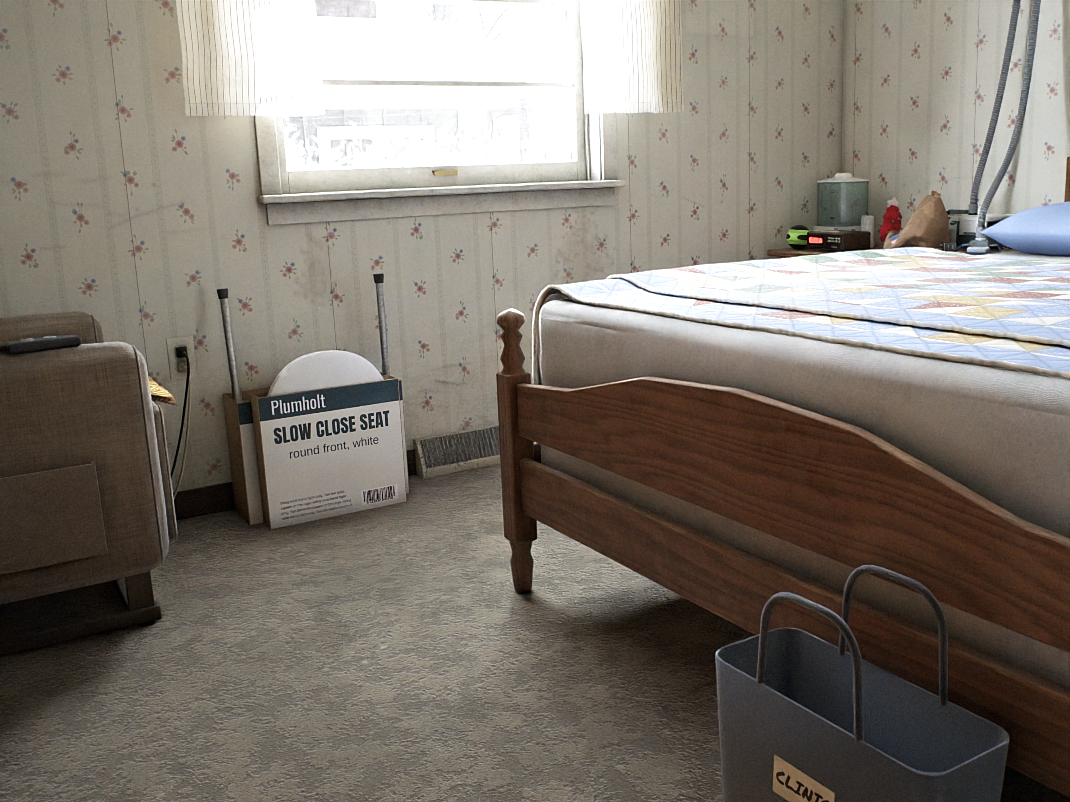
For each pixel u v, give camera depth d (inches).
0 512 71.05
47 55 96.22
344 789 59.45
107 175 100.80
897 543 50.05
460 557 95.97
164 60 101.69
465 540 100.47
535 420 80.48
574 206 128.71
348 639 79.40
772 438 56.91
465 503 112.04
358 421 108.78
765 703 48.54
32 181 97.42
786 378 58.10
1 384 70.79
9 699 71.37
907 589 52.38
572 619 81.50
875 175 146.74
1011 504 46.45
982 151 126.57
